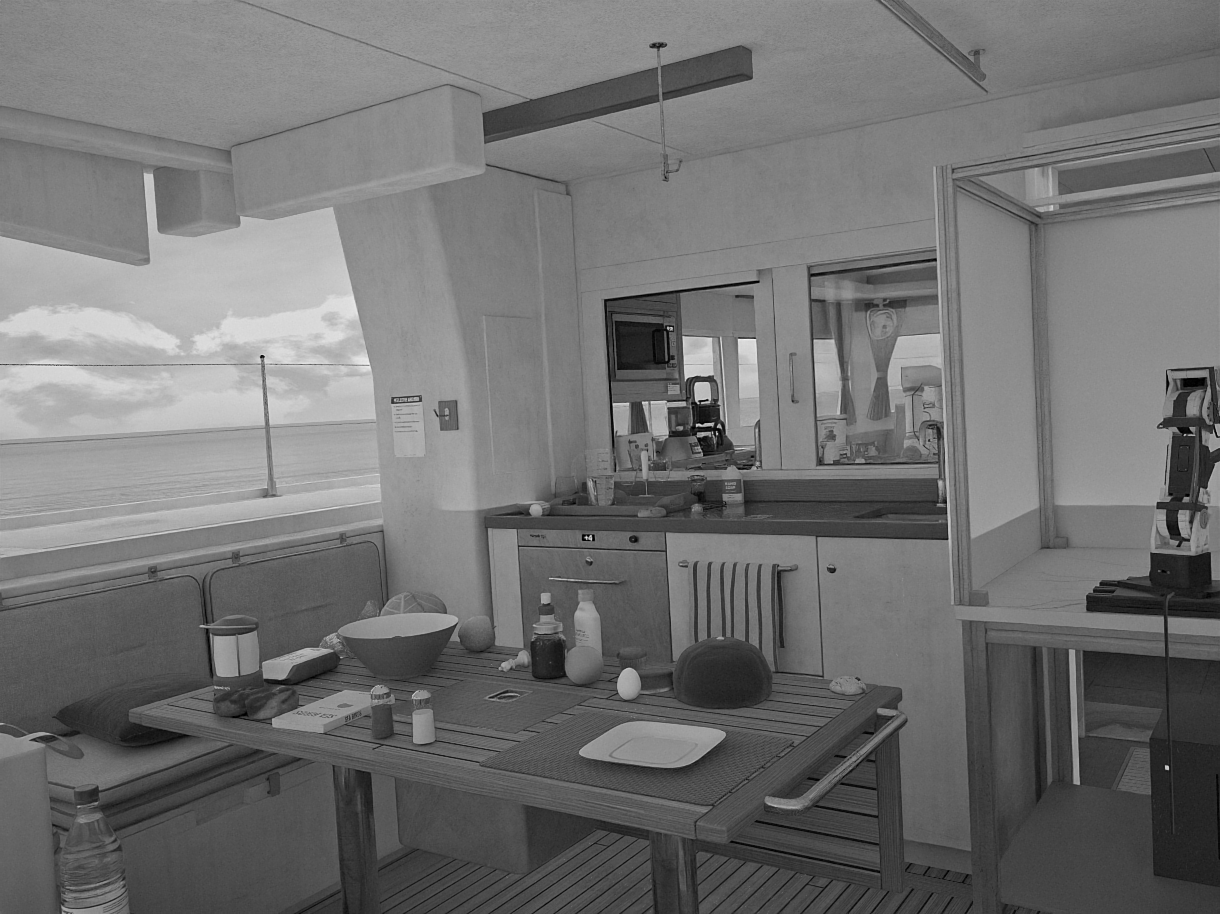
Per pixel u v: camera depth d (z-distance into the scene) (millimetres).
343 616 3505
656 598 3165
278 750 1791
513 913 2673
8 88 2541
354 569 3560
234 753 2552
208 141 3113
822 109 3144
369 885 2138
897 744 1920
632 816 1395
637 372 4351
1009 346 2500
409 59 2501
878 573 2777
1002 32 2544
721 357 5959
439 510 3584
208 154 3185
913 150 3251
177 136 3041
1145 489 2617
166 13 2138
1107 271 2629
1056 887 2161
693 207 3685
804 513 3131
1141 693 4218
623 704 1881
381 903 2769
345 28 2276
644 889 2764
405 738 1755
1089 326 2661
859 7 2324
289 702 1929
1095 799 2600
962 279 2183
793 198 3478
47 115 2779
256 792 2623
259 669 2103
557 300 3874
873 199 3331
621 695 1896
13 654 2621
